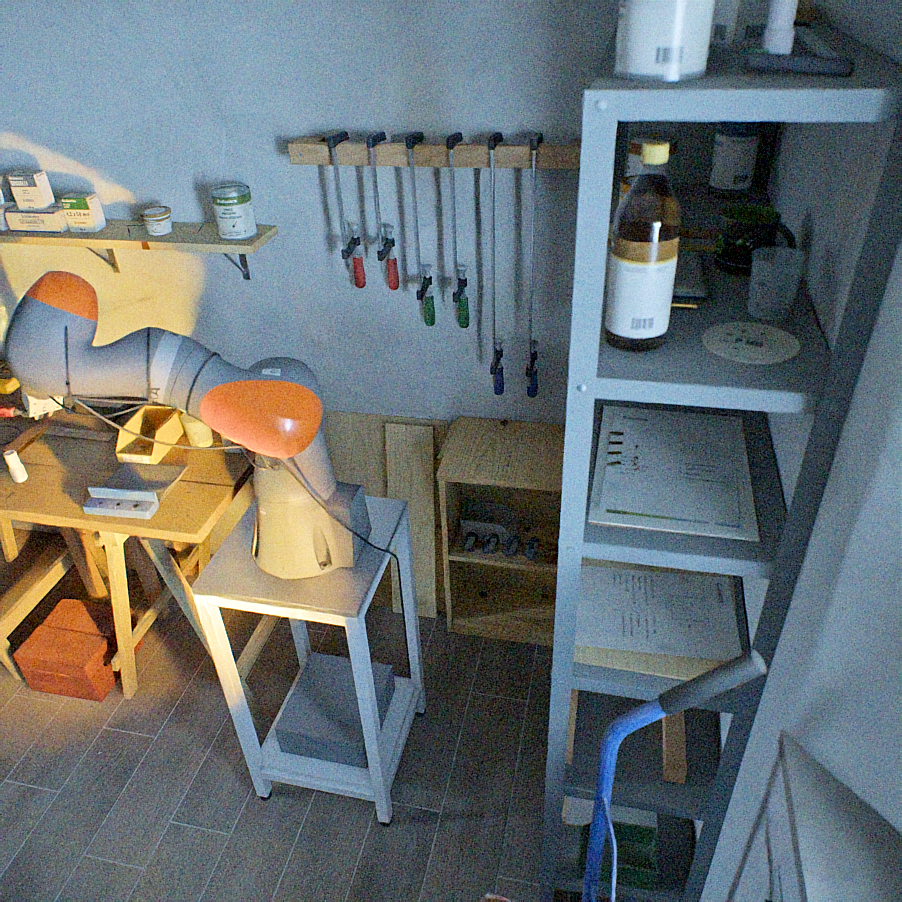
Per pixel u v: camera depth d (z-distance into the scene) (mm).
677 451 1308
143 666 2429
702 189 1646
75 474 1931
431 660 2403
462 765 2096
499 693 2289
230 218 1913
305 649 2177
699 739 1572
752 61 812
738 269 1224
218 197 1888
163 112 1940
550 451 2077
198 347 1405
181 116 1934
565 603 1211
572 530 1123
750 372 973
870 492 836
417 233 1854
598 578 1500
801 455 1127
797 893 941
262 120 1895
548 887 1725
